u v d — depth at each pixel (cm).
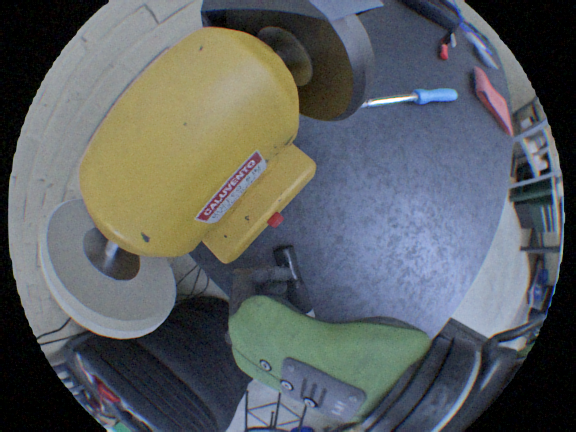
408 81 23.6
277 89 7.9
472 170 21.8
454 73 23.2
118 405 23.1
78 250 8.0
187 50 5.8
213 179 8.8
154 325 10.3
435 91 20.6
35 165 10.2
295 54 10.3
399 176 22.7
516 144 76.0
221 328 75.0
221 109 7.1
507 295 86.7
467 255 21.0
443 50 21.8
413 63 23.8
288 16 7.1
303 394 6.1
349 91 10.2
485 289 92.1
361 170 23.1
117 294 9.1
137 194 6.8
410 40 24.4
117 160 6.0
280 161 19.7
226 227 19.6
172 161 7.0
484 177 21.5
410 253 21.9
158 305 11.9
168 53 6.0
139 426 21.1
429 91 20.8
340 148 23.4
